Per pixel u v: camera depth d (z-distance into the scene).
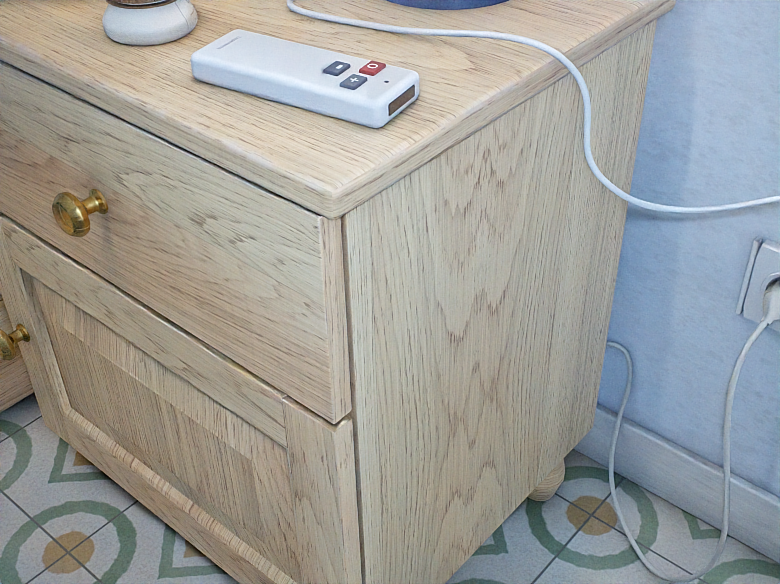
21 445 1.153
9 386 1.161
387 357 0.643
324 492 0.683
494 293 0.728
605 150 0.780
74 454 1.140
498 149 0.647
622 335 1.008
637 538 1.030
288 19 0.685
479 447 0.821
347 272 0.571
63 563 1.018
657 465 1.051
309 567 0.763
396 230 0.591
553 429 0.944
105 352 0.839
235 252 0.606
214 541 0.877
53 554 1.027
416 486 0.756
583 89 0.634
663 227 0.907
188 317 0.693
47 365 0.953
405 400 0.686
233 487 0.791
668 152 0.864
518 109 0.647
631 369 1.016
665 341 0.973
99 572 1.008
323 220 0.534
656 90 0.842
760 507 0.980
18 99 0.707
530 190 0.707
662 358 0.986
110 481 1.106
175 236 0.648
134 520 1.061
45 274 0.838
